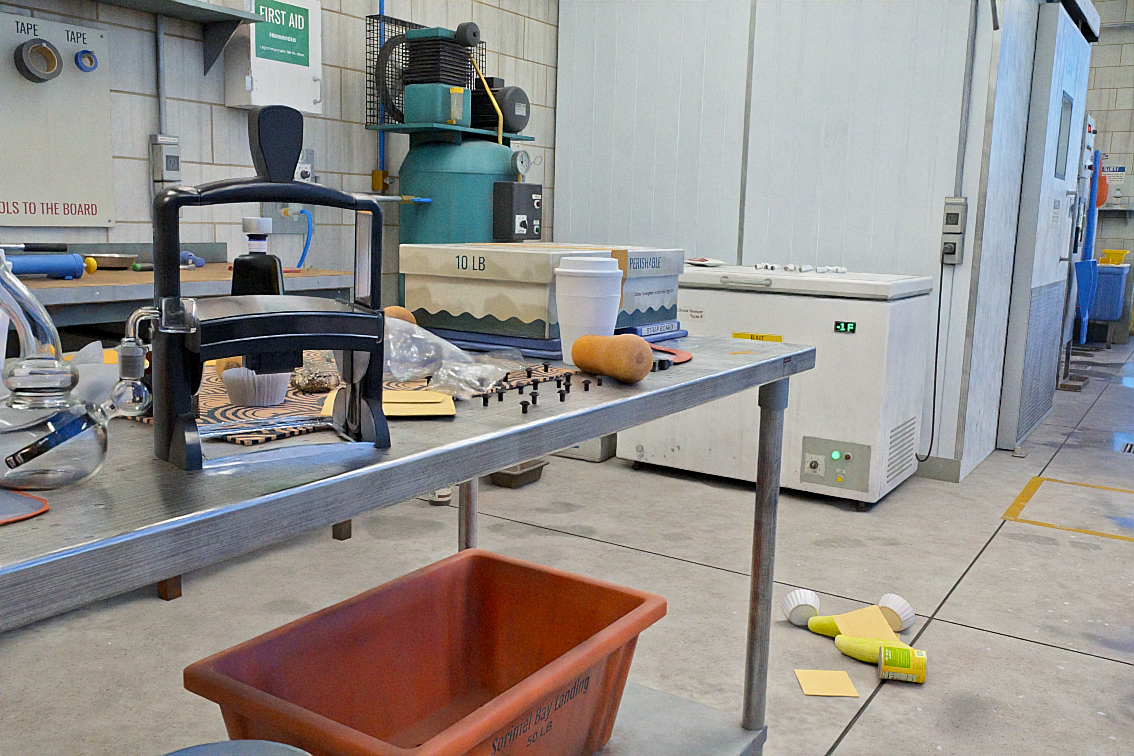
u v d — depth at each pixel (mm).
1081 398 6473
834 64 4313
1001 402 4850
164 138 3232
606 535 3400
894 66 4177
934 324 4210
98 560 575
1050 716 2221
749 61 4517
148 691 2217
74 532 587
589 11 4940
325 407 948
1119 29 9429
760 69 4496
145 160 3233
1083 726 2181
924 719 2191
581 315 1280
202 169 3416
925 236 4187
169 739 2020
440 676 1686
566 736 1462
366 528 3401
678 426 4106
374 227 809
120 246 3169
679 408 1196
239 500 661
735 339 1646
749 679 1655
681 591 2906
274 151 752
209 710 2141
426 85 3756
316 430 877
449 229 3805
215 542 643
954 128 4077
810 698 2273
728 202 4655
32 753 1955
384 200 3652
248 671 1368
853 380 3683
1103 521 3732
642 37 4798
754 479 3947
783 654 2501
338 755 1150
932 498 3981
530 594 1716
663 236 4861
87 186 3063
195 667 1310
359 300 840
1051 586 3034
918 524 3628
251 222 1397
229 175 3511
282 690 1410
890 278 3811
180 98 3315
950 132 4087
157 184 3243
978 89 4011
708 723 1682
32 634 2492
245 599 2754
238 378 942
